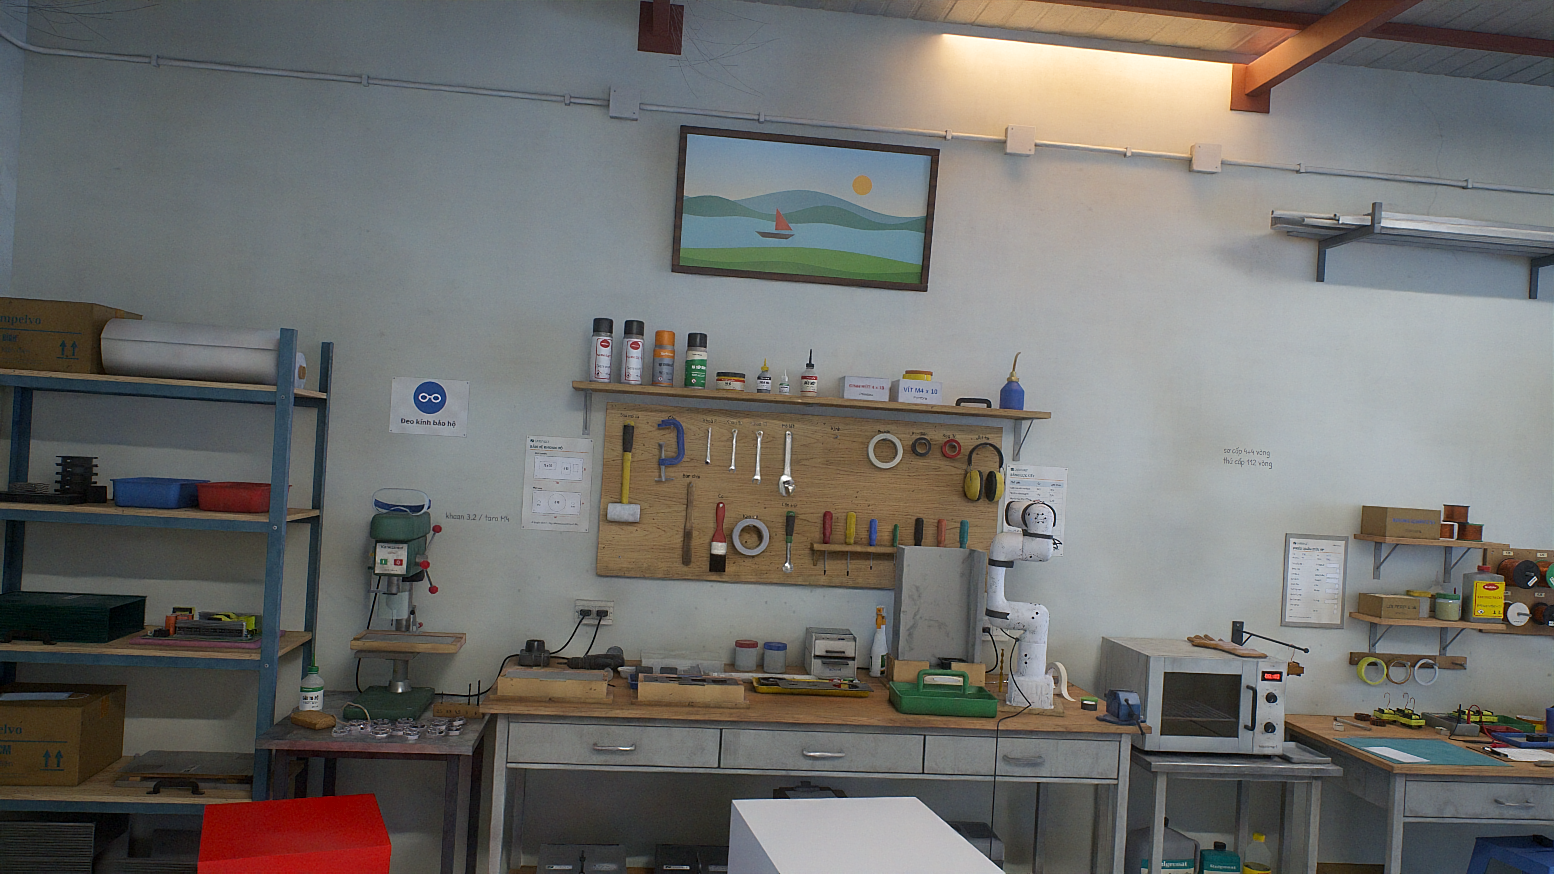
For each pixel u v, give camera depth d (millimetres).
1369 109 3891
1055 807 3771
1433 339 3921
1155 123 3803
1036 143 3732
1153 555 3807
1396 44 3676
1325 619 3873
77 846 3110
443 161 3536
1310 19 3472
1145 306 3801
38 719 3094
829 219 3639
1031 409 3757
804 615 3672
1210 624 3831
